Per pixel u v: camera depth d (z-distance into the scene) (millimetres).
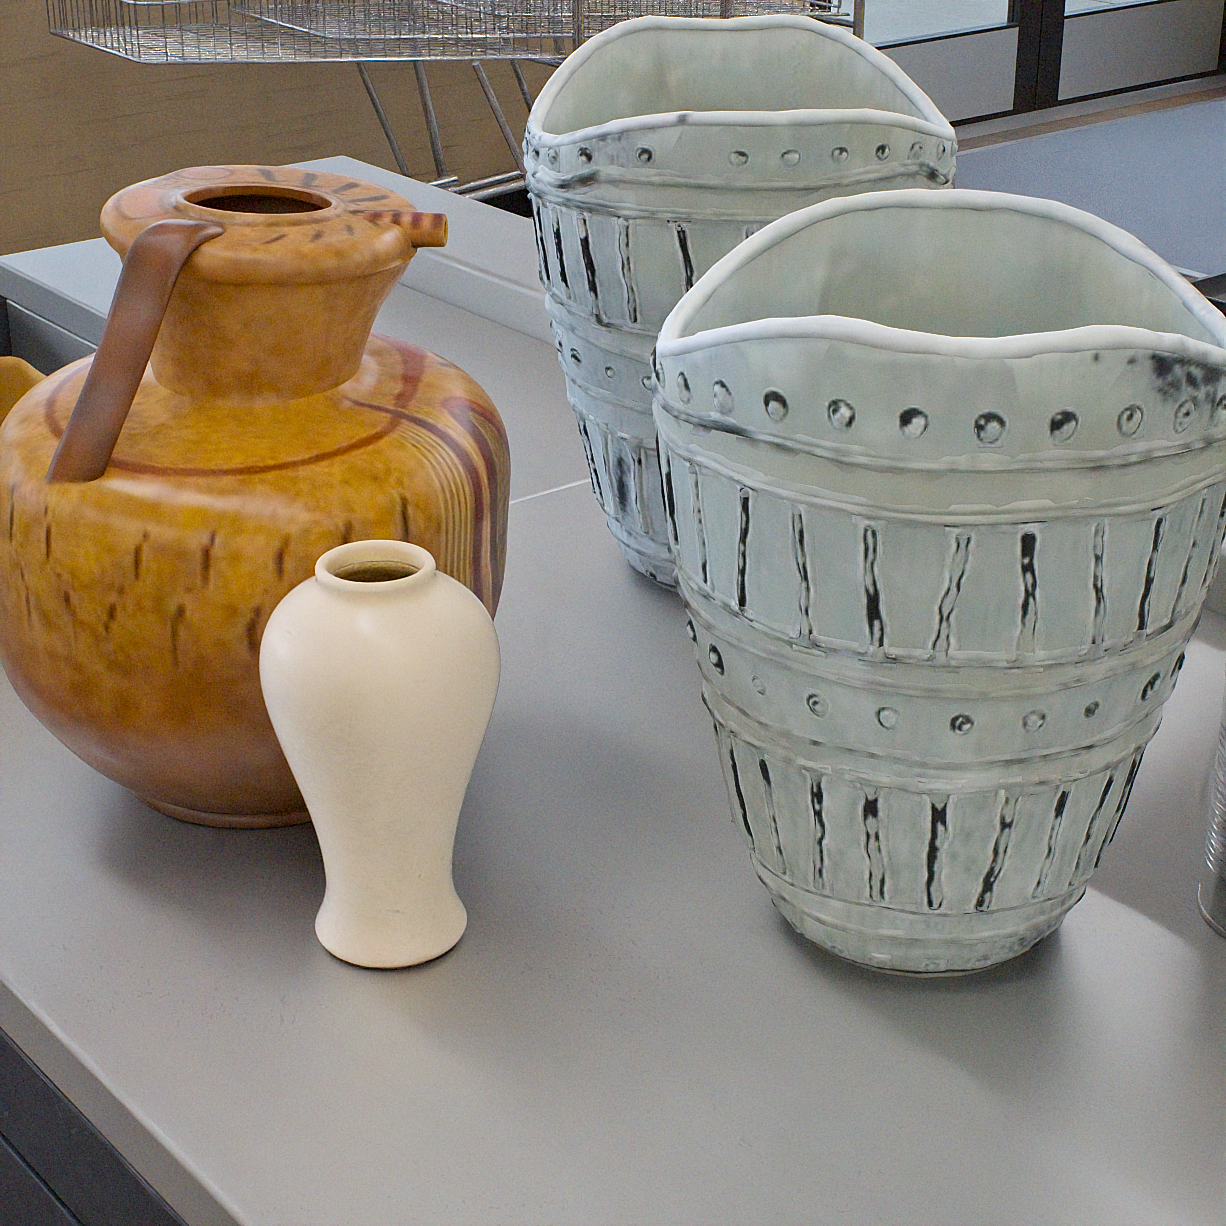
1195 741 1086
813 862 872
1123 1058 855
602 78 1243
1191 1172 794
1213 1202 779
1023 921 882
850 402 755
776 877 906
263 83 4653
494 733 1092
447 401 989
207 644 916
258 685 925
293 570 912
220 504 908
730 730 871
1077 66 6305
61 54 4359
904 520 763
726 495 805
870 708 811
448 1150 804
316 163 1989
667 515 879
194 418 955
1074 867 874
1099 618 789
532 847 995
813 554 786
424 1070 847
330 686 840
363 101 4817
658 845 997
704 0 4802
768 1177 791
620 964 912
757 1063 851
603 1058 854
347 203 988
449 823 895
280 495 913
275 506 910
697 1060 853
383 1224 768
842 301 945
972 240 937
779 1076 844
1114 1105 829
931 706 805
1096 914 946
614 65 1246
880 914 875
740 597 818
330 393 973
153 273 914
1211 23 6612
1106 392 747
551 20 4571
